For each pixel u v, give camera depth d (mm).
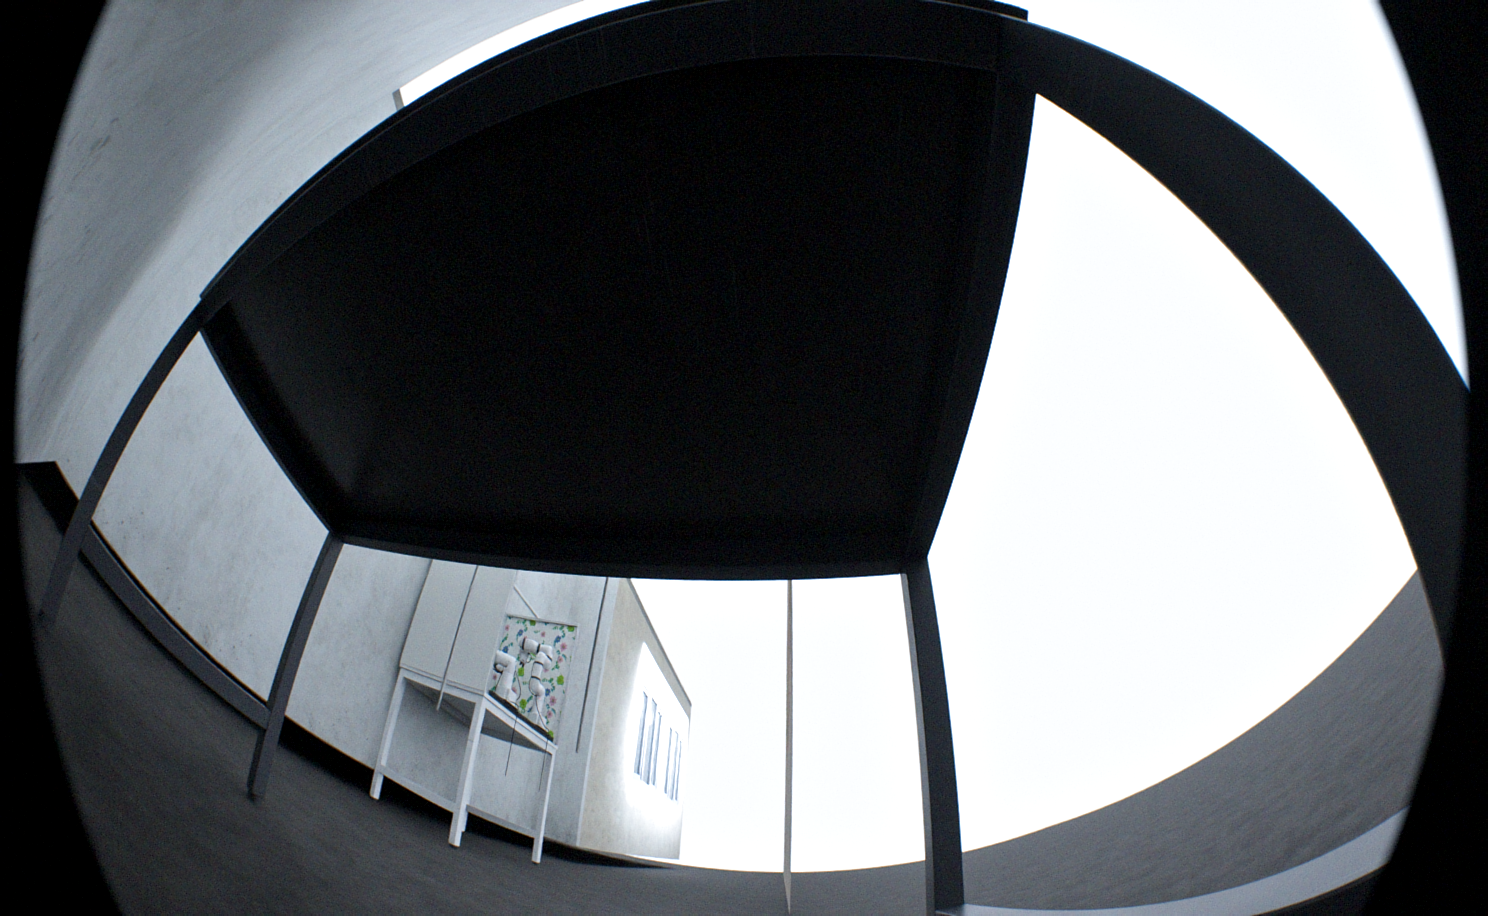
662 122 389
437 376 603
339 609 1869
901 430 625
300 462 794
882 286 489
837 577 792
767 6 283
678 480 719
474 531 879
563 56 306
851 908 2136
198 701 642
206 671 405
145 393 292
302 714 1428
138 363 550
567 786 3932
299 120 609
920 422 613
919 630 670
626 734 5335
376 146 331
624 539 838
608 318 536
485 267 488
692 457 684
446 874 1055
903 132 378
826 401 601
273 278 461
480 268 489
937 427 565
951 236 440
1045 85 224
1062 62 197
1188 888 409
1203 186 109
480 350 570
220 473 1081
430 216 438
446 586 2643
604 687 4774
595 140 398
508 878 1514
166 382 730
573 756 4132
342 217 420
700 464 693
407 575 2542
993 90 303
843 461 672
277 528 1454
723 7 285
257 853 283
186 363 848
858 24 285
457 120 331
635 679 5868
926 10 268
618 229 462
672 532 812
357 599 2034
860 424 623
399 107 2153
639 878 3589
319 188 346
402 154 343
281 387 628
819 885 4441
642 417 638
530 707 3218
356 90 870
